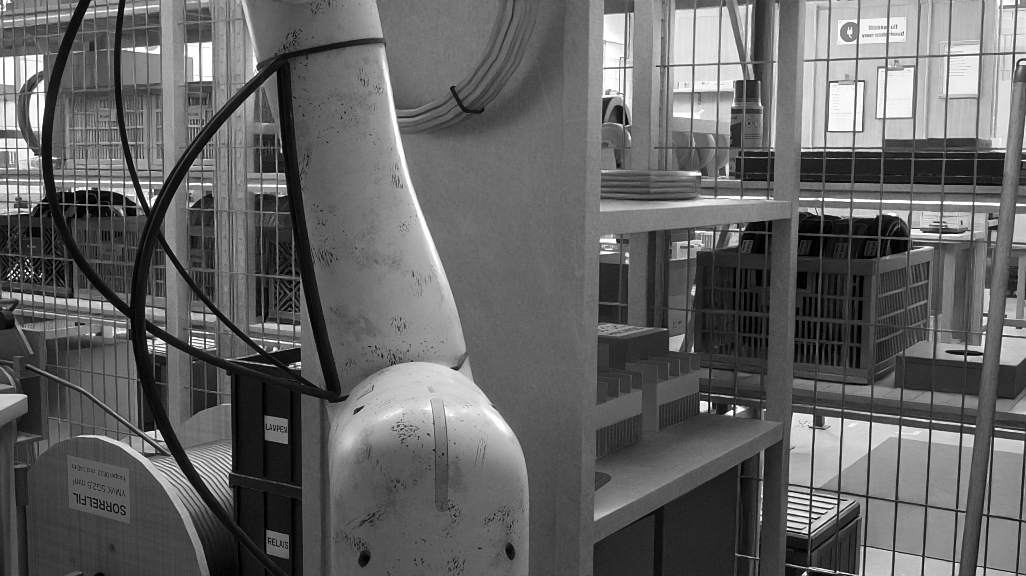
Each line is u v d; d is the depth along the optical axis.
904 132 7.067
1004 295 1.750
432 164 1.478
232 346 2.825
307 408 1.620
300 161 0.909
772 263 1.983
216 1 2.828
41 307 3.309
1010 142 1.787
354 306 0.905
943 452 4.940
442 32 1.453
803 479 4.504
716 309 2.299
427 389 0.793
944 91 6.916
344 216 0.903
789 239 1.964
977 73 6.807
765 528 2.031
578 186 1.358
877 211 7.196
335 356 0.919
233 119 2.829
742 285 2.267
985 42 6.773
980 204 1.924
